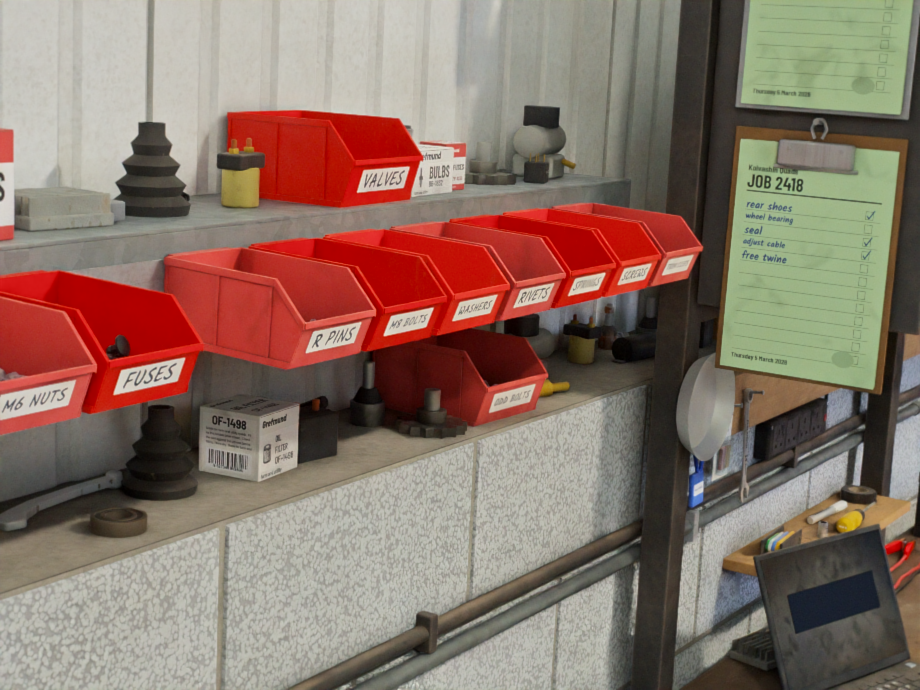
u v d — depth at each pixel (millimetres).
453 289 1718
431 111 2138
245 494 1677
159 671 1537
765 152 2165
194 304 1471
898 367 3056
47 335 1225
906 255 2092
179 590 1545
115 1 1644
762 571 2326
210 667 1600
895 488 3389
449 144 1960
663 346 2267
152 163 1574
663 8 2651
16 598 1373
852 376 2131
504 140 2301
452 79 2168
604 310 2545
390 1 2029
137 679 1513
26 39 1555
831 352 2144
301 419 1796
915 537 3196
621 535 2292
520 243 1802
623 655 2392
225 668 1620
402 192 1830
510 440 2028
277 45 1863
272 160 1774
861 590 2453
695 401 2270
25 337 1237
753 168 2176
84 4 1610
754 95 2154
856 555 2463
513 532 2067
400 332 1550
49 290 1367
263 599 1655
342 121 1878
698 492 2442
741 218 2192
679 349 2255
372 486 1790
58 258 1391
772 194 2165
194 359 1303
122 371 1234
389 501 1822
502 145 2301
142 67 1688
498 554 2042
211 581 1583
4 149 1357
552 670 2217
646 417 2351
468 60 2198
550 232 1912
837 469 3067
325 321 1429
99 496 1645
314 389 2019
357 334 1489
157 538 1523
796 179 2146
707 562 2607
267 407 1753
